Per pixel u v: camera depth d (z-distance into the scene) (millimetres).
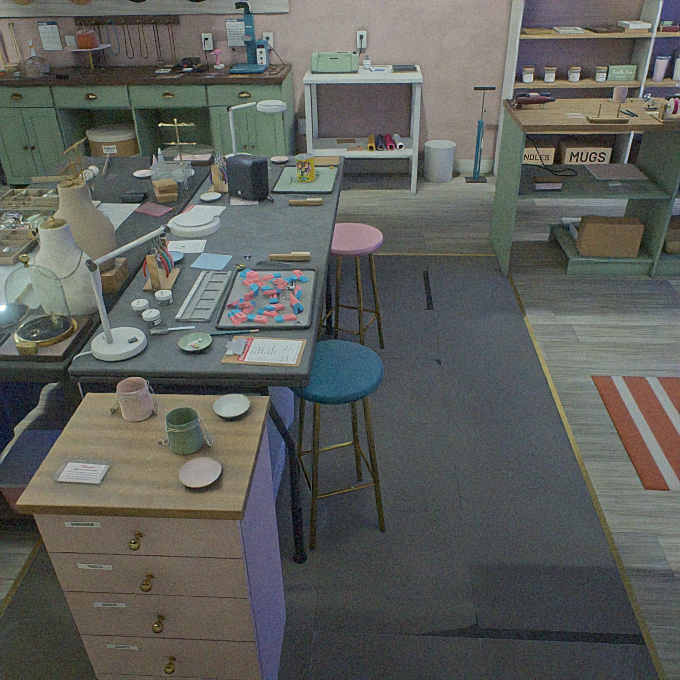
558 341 3297
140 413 1447
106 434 1419
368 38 5150
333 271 4047
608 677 1803
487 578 2090
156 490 1271
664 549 2173
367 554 2181
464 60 5196
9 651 1906
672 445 2606
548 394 2919
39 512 1256
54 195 2656
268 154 5112
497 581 2080
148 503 1242
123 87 4893
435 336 3363
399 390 2968
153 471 1317
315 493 2097
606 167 4027
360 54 5217
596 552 2169
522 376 3042
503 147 3996
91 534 1305
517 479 2467
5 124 5107
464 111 5407
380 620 1969
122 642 1505
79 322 1727
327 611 1999
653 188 3710
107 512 1245
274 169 2912
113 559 1343
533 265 4062
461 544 2209
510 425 2740
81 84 4875
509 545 2201
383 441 2669
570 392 2928
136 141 5337
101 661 1553
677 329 3373
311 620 1974
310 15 5086
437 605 2010
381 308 3630
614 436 2666
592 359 3152
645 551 2168
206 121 5563
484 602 2015
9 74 5115
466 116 5428
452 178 5557
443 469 2522
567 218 4309
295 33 5162
